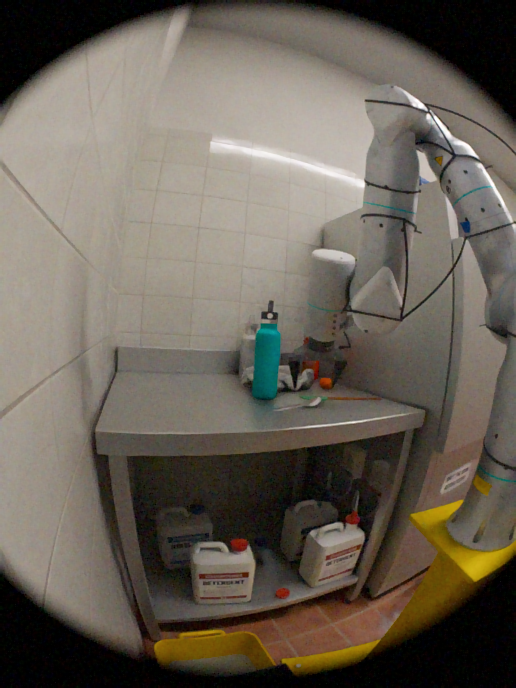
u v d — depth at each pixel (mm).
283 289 1406
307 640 677
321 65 1400
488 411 828
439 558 366
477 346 760
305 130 1390
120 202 781
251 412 773
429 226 824
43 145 157
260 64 1271
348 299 688
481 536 286
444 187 411
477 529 296
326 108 1426
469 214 377
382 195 460
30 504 171
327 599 922
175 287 1251
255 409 803
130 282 1189
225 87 1227
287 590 806
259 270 1363
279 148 1351
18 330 186
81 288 428
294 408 833
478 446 899
